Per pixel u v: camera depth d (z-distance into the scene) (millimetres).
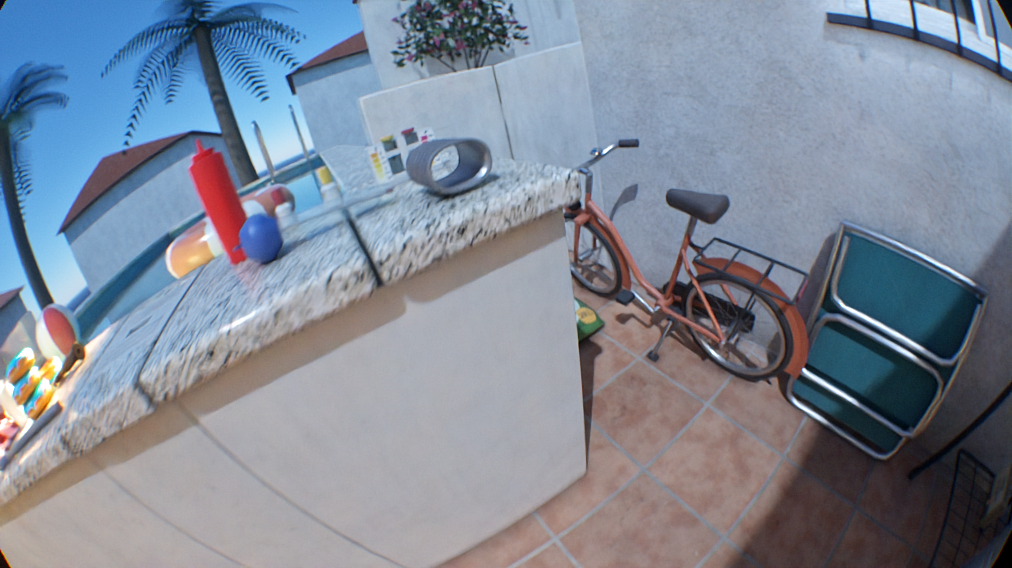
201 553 295
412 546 552
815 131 555
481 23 3206
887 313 470
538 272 436
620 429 897
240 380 280
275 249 342
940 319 318
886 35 248
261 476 326
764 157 727
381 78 3537
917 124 283
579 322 1207
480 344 431
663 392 963
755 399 825
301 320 276
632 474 768
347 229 377
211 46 3204
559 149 1521
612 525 664
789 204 715
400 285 344
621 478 767
